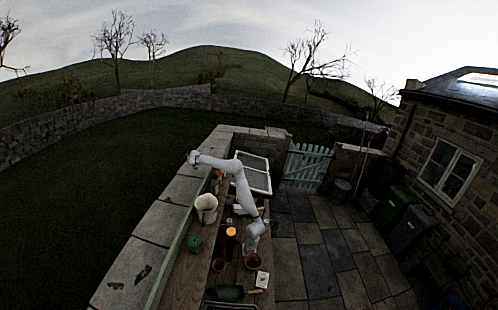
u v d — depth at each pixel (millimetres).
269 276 769
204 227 713
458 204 872
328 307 996
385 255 1488
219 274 749
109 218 1609
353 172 2563
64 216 1254
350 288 1157
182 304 354
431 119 1493
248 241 824
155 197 2270
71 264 795
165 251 595
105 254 1135
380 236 1842
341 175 2785
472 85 856
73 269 765
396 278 1105
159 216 785
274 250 1718
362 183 2869
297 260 1584
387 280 1123
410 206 1403
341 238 1890
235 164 821
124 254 503
